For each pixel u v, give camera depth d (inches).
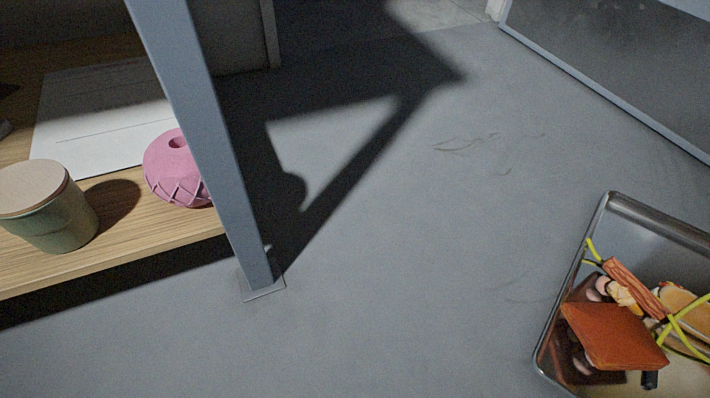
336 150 32.35
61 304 21.93
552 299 23.56
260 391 19.26
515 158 32.68
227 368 19.94
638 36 34.85
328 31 48.11
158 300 22.36
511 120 36.53
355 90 38.95
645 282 24.66
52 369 19.53
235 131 33.50
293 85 39.07
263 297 22.79
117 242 17.44
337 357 20.58
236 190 15.93
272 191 28.76
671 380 20.50
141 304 22.15
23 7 29.00
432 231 26.81
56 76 26.10
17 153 21.17
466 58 44.79
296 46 44.95
